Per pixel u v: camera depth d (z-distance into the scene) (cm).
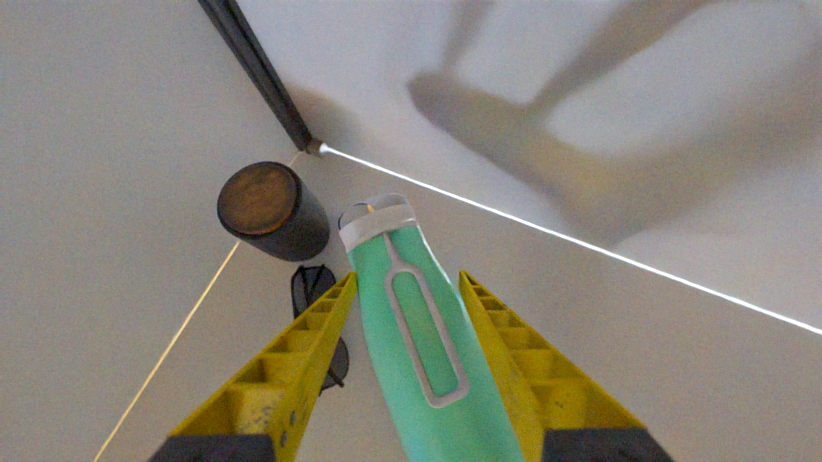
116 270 25.3
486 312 13.0
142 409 31.7
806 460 27.5
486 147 27.3
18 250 19.2
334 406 30.9
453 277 34.8
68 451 27.4
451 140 28.5
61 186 20.0
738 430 28.5
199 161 28.5
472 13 17.3
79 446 28.2
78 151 20.1
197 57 24.8
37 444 24.7
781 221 21.0
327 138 39.1
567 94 19.3
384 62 23.4
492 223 36.8
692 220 24.6
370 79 25.7
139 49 21.1
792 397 29.2
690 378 30.2
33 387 22.9
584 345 31.7
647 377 30.4
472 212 37.4
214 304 35.2
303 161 41.2
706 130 17.6
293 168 40.9
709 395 29.6
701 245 26.9
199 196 30.0
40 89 17.5
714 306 32.3
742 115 16.1
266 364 10.0
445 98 24.0
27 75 16.8
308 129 39.1
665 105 17.3
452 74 21.7
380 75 24.8
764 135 16.5
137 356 30.4
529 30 16.8
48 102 18.0
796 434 28.2
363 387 31.4
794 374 29.8
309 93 31.6
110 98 20.6
